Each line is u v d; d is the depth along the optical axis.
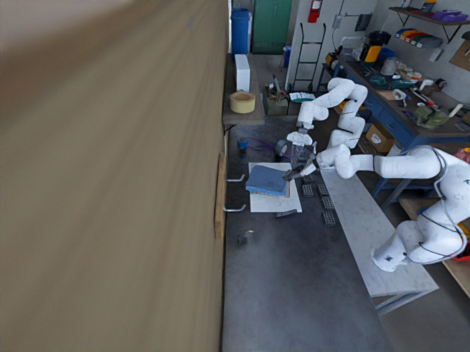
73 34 0.075
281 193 1.302
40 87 0.063
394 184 2.329
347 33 3.684
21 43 0.059
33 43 0.061
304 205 1.283
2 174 0.055
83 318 0.083
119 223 0.106
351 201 1.423
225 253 1.062
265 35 5.596
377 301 1.706
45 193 0.066
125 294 0.113
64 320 0.075
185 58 0.246
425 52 2.561
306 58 3.938
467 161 1.583
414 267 1.131
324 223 1.194
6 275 0.057
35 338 0.065
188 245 0.264
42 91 0.066
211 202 0.523
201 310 0.368
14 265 0.058
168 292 0.185
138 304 0.128
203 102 0.387
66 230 0.074
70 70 0.074
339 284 0.976
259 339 0.829
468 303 1.739
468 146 1.743
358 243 1.213
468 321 1.657
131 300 0.120
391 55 2.986
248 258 1.047
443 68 2.349
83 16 0.082
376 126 2.735
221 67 0.891
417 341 1.552
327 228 1.177
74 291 0.078
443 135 1.798
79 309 0.081
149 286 0.144
